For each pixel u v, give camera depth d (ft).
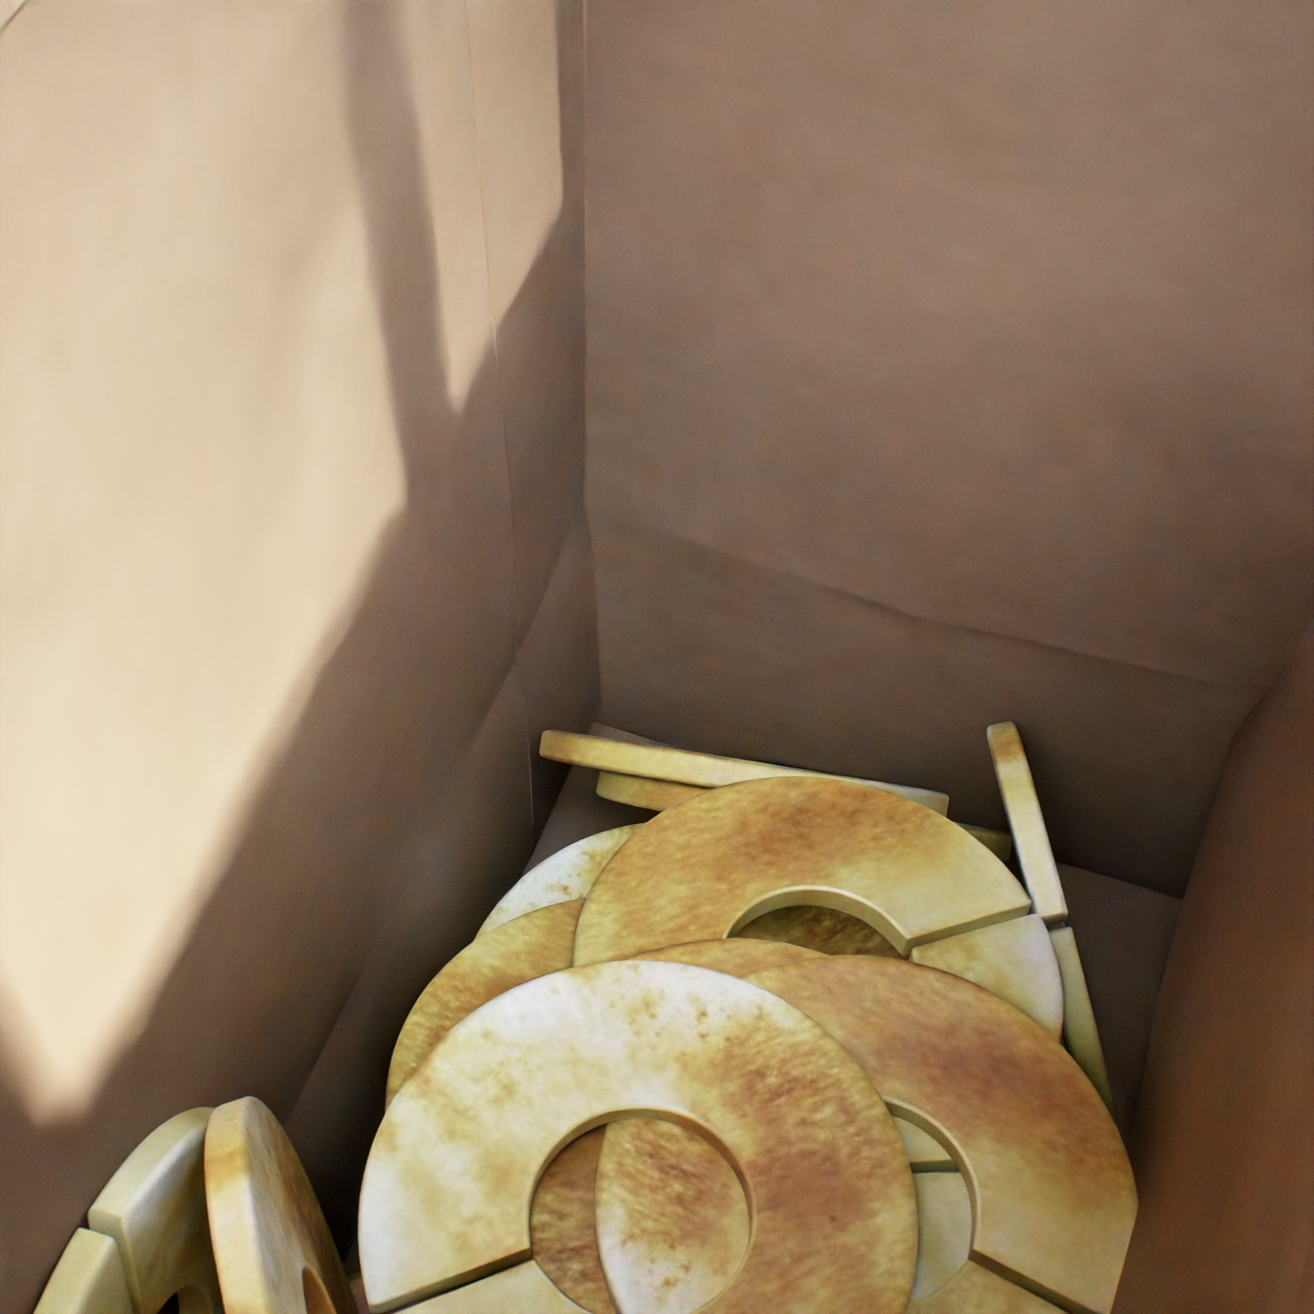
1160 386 1.061
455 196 0.944
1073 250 1.003
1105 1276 0.983
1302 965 0.830
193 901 0.880
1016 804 1.166
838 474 1.183
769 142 1.024
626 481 1.266
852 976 1.048
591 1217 1.002
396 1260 0.956
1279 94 0.916
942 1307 0.973
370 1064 1.172
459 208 0.952
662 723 1.439
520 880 1.262
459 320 0.990
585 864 1.267
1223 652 1.207
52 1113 0.811
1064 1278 0.982
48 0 0.597
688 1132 1.007
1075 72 0.922
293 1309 0.834
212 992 0.922
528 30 0.967
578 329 1.173
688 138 1.049
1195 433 1.081
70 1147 0.833
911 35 0.938
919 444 1.136
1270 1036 0.848
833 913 1.214
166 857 0.845
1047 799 1.358
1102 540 1.159
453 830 1.199
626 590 1.345
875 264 1.051
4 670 0.690
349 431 0.902
